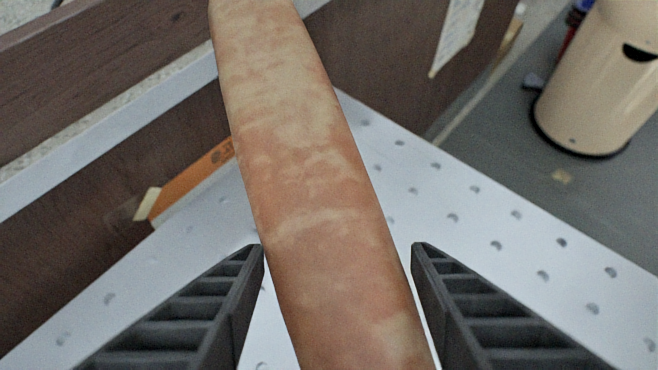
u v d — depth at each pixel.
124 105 0.394
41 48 0.323
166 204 0.549
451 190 0.504
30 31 0.314
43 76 0.336
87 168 0.422
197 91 0.482
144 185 0.499
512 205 0.494
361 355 0.142
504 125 1.625
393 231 0.472
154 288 0.430
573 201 1.436
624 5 1.172
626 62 1.231
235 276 0.153
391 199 0.495
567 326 0.416
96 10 0.339
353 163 0.180
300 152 0.183
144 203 0.514
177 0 0.392
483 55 1.432
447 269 0.151
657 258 1.323
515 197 0.500
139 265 0.444
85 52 0.351
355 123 0.561
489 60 1.543
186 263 0.446
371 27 0.717
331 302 0.151
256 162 0.184
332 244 0.161
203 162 0.561
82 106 0.376
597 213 1.411
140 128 0.447
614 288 0.439
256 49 0.213
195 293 0.136
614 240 1.355
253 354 0.396
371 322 0.146
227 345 0.117
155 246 0.456
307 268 0.159
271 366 0.390
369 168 0.520
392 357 0.141
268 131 0.190
